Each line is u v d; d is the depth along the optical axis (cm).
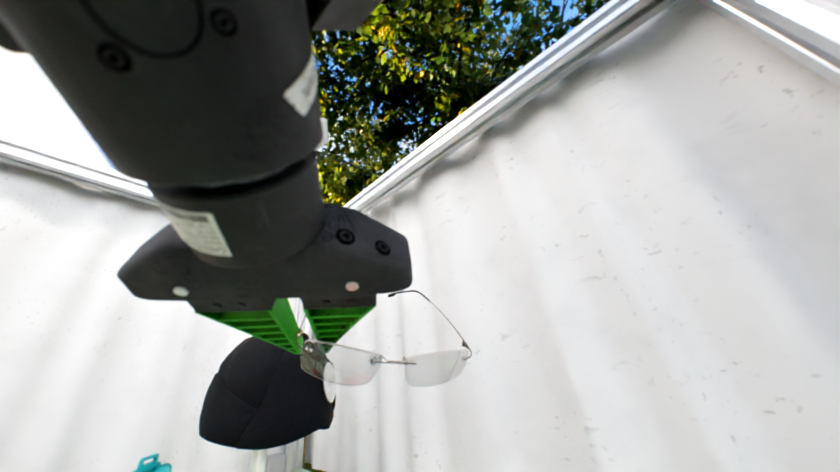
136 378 48.1
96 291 49.2
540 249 36.1
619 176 32.9
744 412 21.3
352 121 407.0
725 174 26.2
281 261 9.8
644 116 32.2
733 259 23.3
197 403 53.6
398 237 12.6
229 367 35.5
